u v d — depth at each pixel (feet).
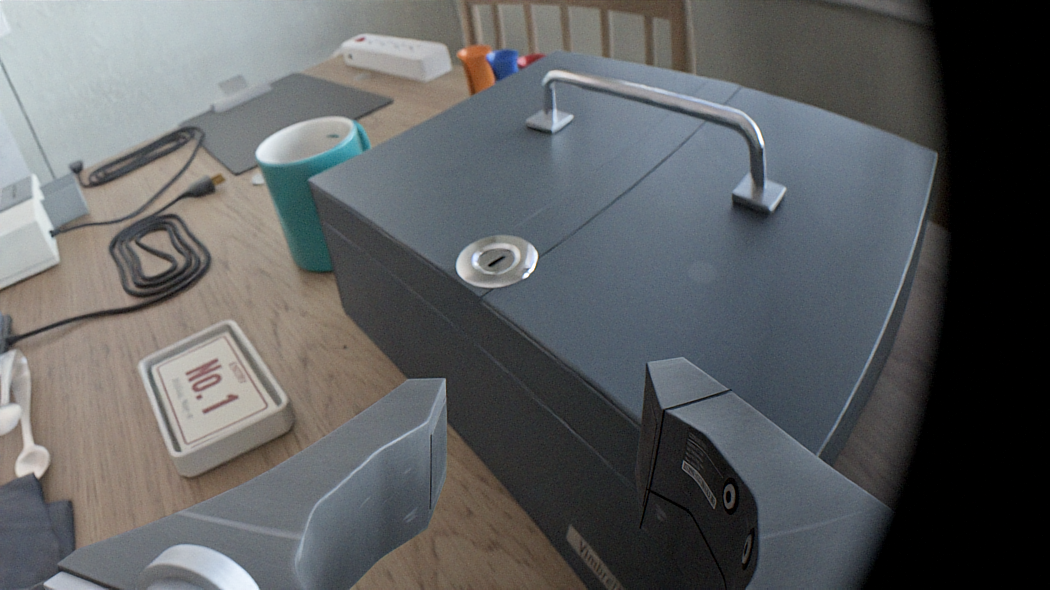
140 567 0.244
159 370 1.248
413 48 2.212
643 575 0.304
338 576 0.265
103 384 1.386
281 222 1.405
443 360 0.750
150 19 4.562
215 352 1.216
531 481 0.545
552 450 0.485
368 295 0.999
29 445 1.253
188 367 1.213
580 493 0.431
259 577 0.213
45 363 1.590
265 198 1.894
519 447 0.566
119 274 1.886
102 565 0.252
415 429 0.293
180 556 0.191
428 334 0.780
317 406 0.999
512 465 0.593
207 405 1.078
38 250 2.133
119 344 1.517
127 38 4.605
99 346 1.551
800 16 1.091
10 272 2.152
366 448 0.293
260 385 1.056
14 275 2.156
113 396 1.326
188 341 1.276
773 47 1.353
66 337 1.671
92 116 4.789
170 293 1.612
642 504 0.194
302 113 2.425
